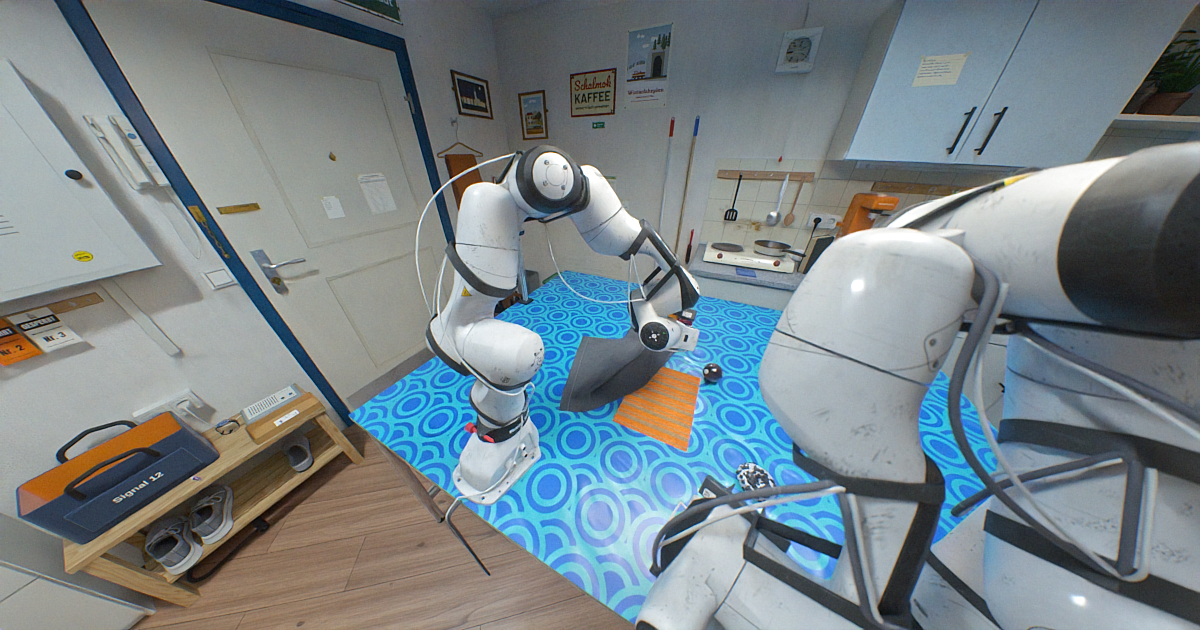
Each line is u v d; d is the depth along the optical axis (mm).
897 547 172
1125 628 147
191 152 868
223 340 1045
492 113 2008
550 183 391
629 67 1622
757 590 224
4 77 520
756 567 236
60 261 642
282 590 926
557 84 1851
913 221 209
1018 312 171
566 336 1090
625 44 1576
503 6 1679
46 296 680
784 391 214
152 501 793
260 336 1147
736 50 1379
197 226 925
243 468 1170
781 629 205
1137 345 154
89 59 659
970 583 268
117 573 710
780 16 1249
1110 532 167
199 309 970
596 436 693
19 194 570
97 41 657
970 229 177
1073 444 179
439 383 860
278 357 1218
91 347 767
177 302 917
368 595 929
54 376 712
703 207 1821
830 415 190
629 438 687
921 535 166
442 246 1887
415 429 710
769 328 1130
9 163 550
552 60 1790
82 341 750
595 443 675
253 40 929
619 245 543
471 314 476
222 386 1065
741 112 1495
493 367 442
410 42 1417
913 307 166
